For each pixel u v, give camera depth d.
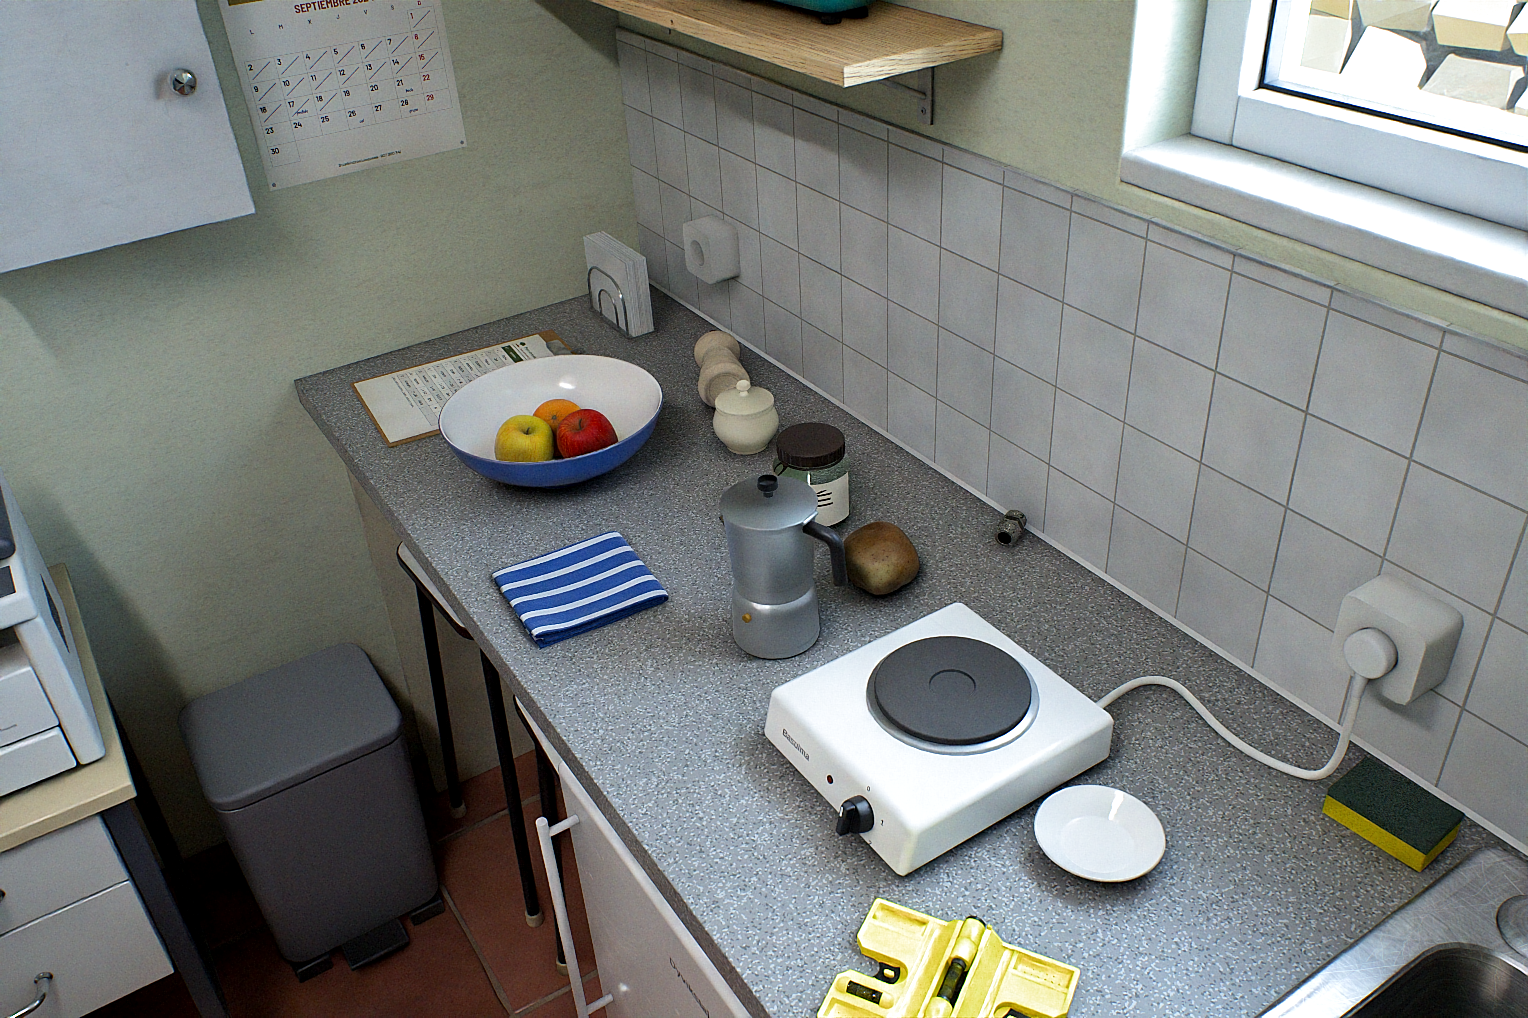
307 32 1.734
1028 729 1.134
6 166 1.483
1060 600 1.386
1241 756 1.178
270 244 1.835
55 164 1.509
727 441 1.662
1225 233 1.126
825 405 1.783
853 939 1.031
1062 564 1.441
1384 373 1.027
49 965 1.531
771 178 1.729
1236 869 1.069
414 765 2.402
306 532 2.072
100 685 1.621
